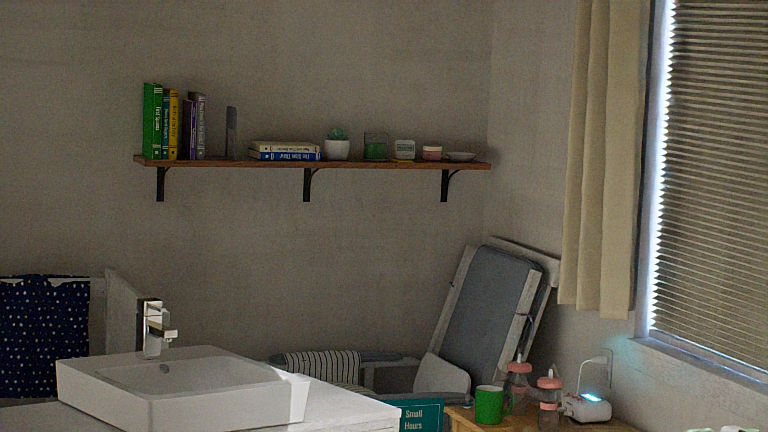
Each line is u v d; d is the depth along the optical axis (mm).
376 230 5528
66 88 5114
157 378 3957
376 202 5515
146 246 5265
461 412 4688
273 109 5351
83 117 5143
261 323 5431
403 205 5550
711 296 4350
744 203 4212
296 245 5438
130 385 3905
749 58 4178
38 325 5010
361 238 5513
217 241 5344
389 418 4044
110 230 5219
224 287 5372
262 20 5300
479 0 5549
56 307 5034
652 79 4570
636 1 4425
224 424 3739
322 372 5351
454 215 5619
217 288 5364
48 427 3742
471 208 5637
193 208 5302
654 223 4631
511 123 5436
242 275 5387
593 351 4887
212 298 5362
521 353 5055
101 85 5150
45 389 5045
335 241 5483
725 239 4298
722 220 4306
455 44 5539
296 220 5427
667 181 4584
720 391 4206
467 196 5626
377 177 5505
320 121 5411
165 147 5091
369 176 5495
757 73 4140
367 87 5452
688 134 4483
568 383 5042
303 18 5346
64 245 5175
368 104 5461
